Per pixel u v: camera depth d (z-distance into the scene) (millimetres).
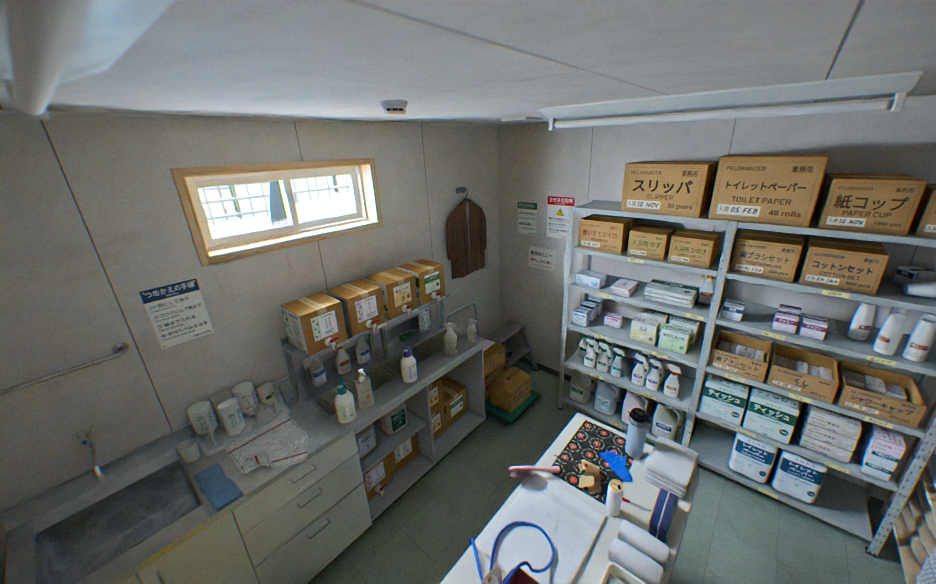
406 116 2021
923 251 1858
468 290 3409
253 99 1174
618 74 923
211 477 1629
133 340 1621
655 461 1602
